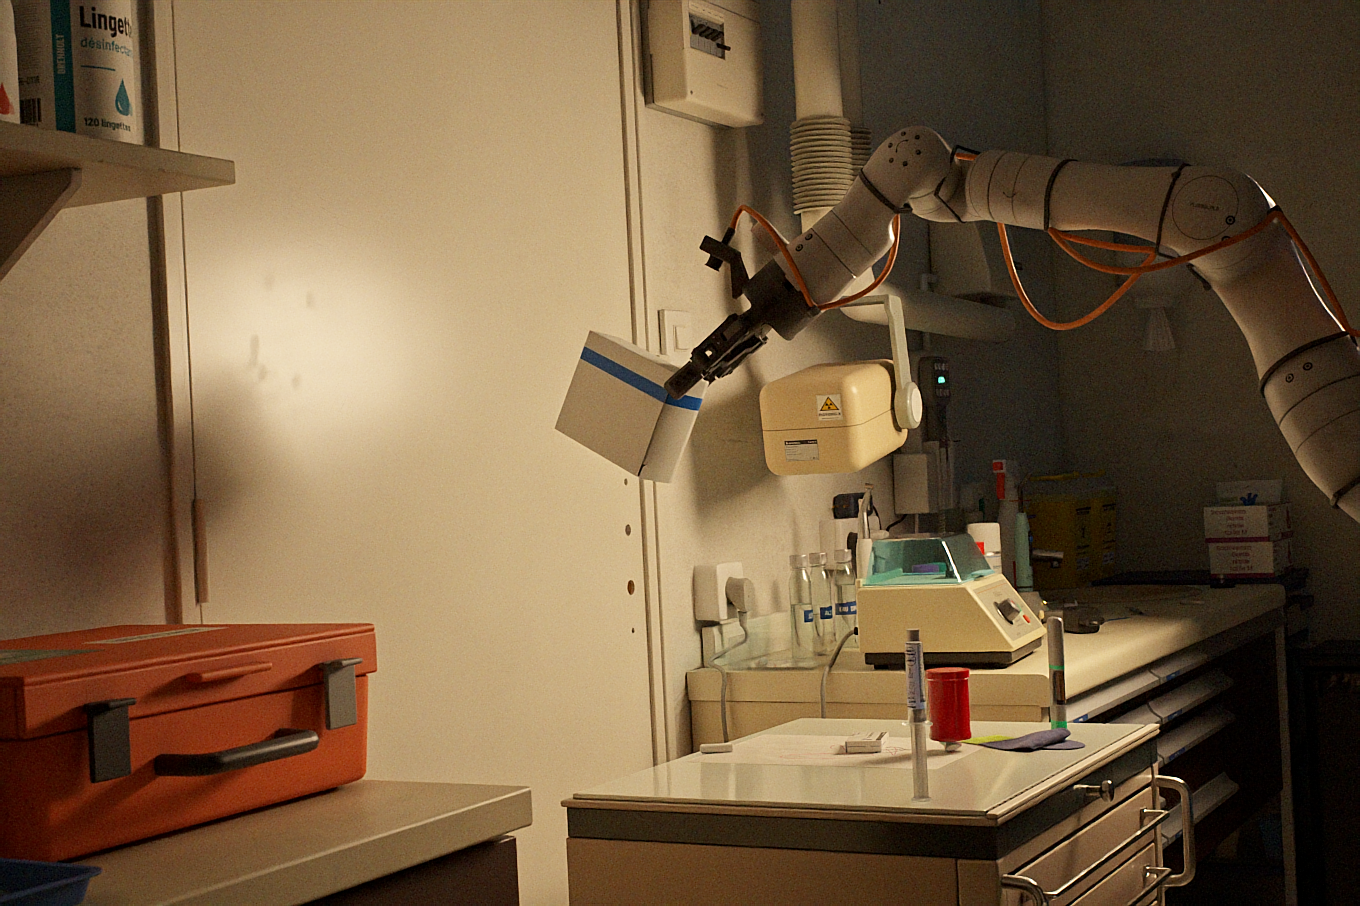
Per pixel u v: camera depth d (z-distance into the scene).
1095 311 1.833
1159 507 4.261
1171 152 4.235
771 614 2.947
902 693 2.578
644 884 1.935
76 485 1.733
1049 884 1.899
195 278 1.882
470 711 2.260
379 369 2.135
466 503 2.272
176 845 1.358
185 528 1.841
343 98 2.101
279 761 1.484
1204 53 4.198
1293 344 1.692
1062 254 4.354
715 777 2.038
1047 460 4.257
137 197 1.656
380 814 1.444
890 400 2.824
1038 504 3.989
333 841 1.344
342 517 2.066
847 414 2.689
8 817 1.272
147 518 1.809
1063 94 4.346
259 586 1.944
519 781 2.344
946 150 1.907
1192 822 2.242
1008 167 1.855
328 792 1.559
